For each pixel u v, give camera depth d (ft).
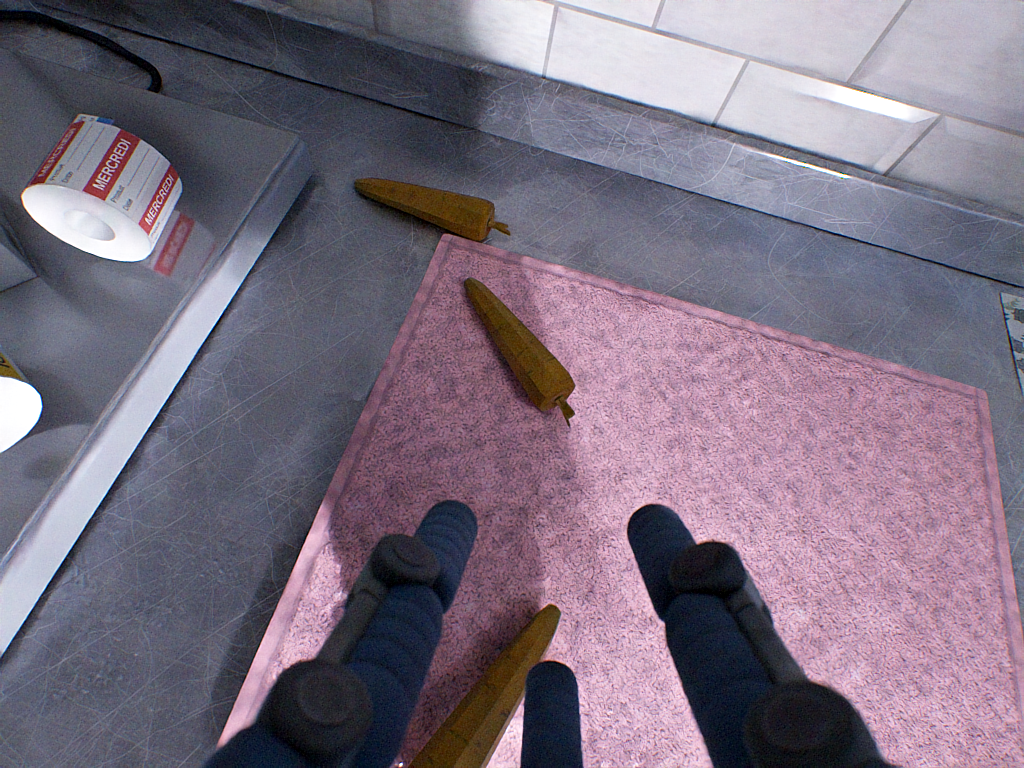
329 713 0.232
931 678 1.042
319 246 1.355
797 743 0.213
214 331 1.217
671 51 1.324
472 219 1.342
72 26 1.583
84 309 1.056
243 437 1.116
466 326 1.282
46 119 1.263
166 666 0.923
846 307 1.463
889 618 1.085
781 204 1.541
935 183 1.432
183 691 0.910
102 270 1.099
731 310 1.413
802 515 1.163
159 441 1.092
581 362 1.273
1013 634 1.099
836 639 1.055
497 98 1.493
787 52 1.256
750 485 1.181
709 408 1.257
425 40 1.471
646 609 1.040
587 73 1.429
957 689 1.039
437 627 0.340
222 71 1.602
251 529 1.037
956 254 1.528
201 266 1.130
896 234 1.524
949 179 1.413
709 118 1.445
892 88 1.262
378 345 1.248
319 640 0.954
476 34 1.418
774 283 1.472
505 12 1.350
